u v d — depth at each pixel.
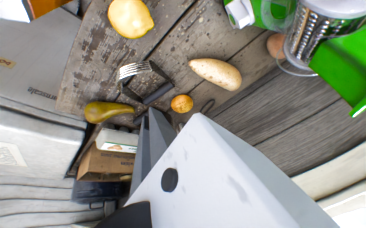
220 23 0.240
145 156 0.101
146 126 0.141
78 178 0.462
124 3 0.143
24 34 0.350
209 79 0.293
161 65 0.287
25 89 0.300
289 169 0.299
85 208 0.690
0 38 0.282
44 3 0.149
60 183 0.657
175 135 0.106
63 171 0.515
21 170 0.419
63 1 0.197
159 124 0.108
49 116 0.330
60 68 0.431
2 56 0.271
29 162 0.379
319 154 0.265
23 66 0.316
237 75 0.299
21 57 0.318
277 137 0.345
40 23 0.424
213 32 0.252
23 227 0.418
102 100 0.323
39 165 0.416
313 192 0.238
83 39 0.199
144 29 0.176
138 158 0.102
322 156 0.259
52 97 0.362
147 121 0.153
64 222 0.560
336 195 0.198
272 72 0.416
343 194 0.189
